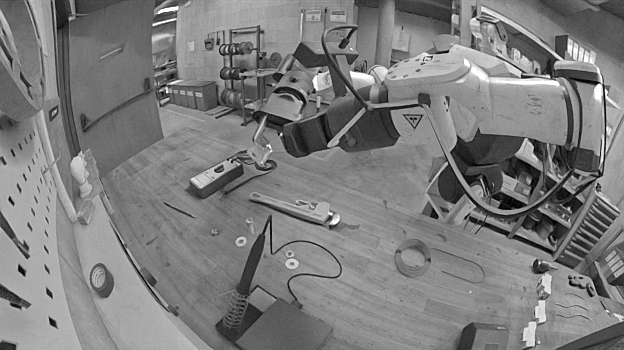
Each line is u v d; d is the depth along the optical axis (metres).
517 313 0.302
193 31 3.536
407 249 0.548
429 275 0.477
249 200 0.681
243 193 0.706
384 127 0.273
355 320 0.395
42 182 0.117
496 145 0.451
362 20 5.383
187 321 0.350
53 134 0.225
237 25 3.013
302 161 2.571
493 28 0.320
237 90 3.503
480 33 0.383
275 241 0.562
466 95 0.177
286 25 2.661
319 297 0.441
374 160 2.660
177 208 0.615
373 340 0.354
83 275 0.183
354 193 0.730
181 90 3.983
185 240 0.532
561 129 0.098
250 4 2.697
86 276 0.185
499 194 1.678
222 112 3.827
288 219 0.627
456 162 0.591
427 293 0.436
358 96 0.246
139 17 1.132
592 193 0.612
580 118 0.067
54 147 0.226
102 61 0.991
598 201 0.510
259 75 2.704
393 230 0.604
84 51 0.709
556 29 0.532
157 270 0.437
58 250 0.119
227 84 3.764
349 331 0.375
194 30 3.509
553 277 0.328
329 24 2.394
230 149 0.927
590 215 0.616
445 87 0.187
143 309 0.195
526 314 0.280
